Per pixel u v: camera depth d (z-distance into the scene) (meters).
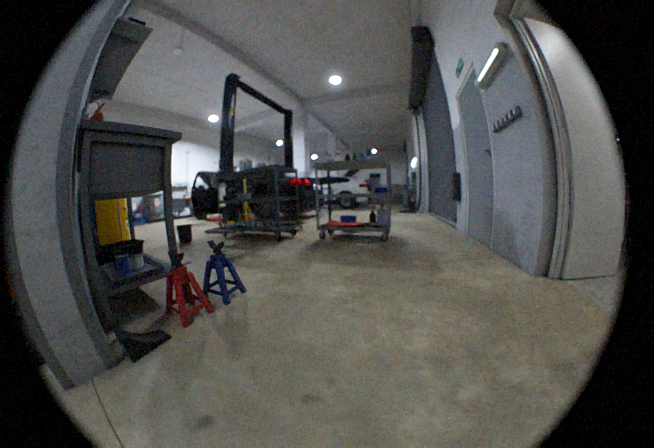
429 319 0.664
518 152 0.901
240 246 2.099
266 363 0.502
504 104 0.923
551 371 0.180
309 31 3.263
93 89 0.583
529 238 0.838
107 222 1.171
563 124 0.460
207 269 0.900
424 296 0.857
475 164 1.835
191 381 0.376
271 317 0.771
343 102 6.694
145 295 0.826
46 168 0.163
